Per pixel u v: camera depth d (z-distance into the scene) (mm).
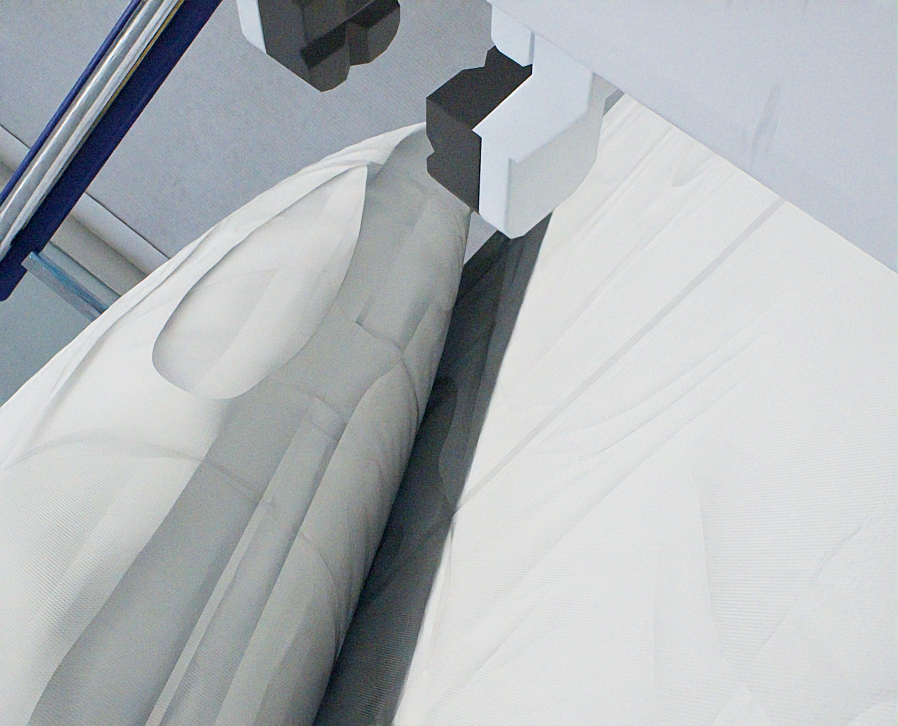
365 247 511
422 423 555
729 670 230
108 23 1552
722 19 97
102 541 343
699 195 439
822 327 291
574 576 314
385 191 550
